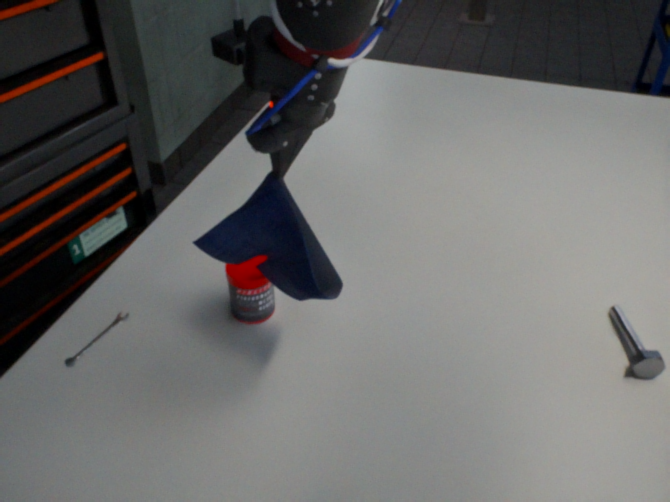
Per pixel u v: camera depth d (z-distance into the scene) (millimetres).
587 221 1272
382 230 1237
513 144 1520
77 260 1199
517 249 1196
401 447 850
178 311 1050
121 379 935
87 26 1067
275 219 826
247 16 3318
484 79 1822
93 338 999
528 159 1464
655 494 805
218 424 875
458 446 853
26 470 817
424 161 1451
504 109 1669
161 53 2569
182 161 2888
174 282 1107
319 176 1392
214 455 837
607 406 911
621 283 1123
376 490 800
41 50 1003
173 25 2621
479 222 1264
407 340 1005
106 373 944
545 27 4468
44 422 875
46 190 1056
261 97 3510
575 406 909
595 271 1148
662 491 808
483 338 1011
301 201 1313
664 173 1422
